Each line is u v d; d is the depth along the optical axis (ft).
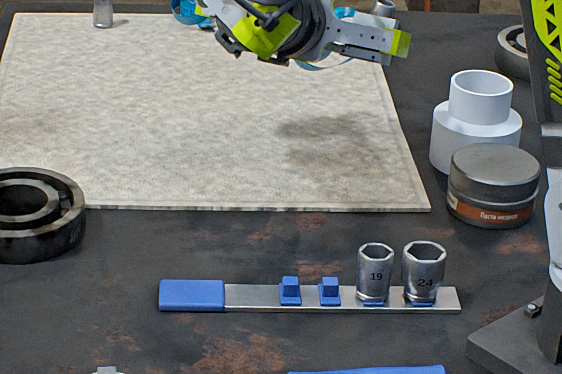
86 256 3.603
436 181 4.062
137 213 3.814
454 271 3.624
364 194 3.943
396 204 3.900
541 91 2.985
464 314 3.446
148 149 4.125
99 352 3.230
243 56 4.774
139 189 3.906
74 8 5.141
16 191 3.732
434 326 3.393
